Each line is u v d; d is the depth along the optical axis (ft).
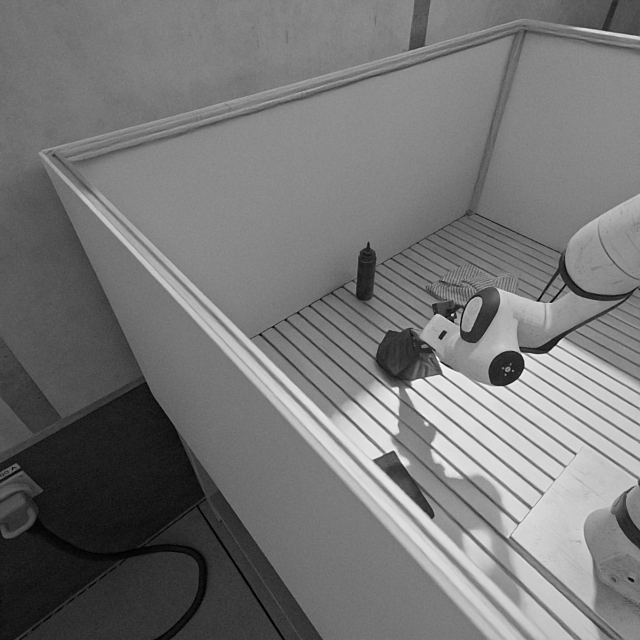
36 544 4.106
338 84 3.218
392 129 3.960
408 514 0.966
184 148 2.776
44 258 2.791
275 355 4.068
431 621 0.989
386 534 0.956
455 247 5.265
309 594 2.166
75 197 2.043
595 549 2.787
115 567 5.180
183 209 2.999
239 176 3.154
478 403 3.709
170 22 2.563
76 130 2.535
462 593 0.849
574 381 3.828
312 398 3.720
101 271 2.568
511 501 3.089
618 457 3.323
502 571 2.779
